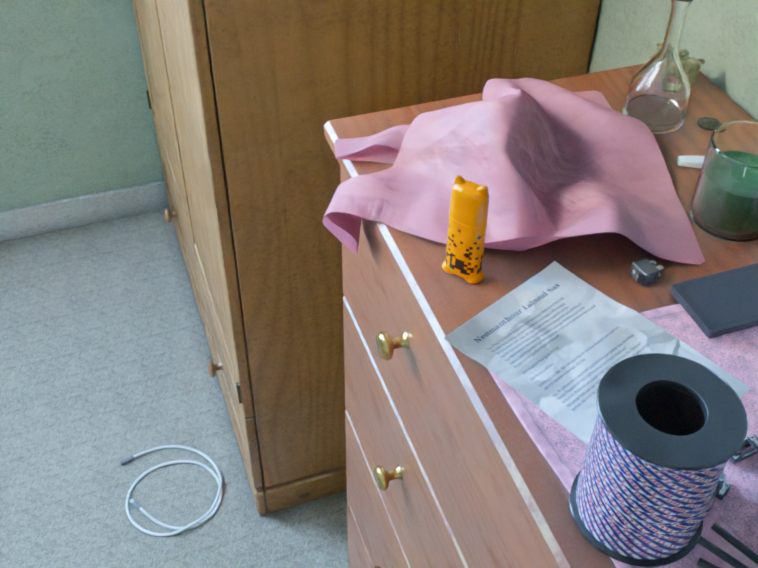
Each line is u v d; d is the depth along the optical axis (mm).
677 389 628
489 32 1308
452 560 989
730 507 692
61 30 2180
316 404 1728
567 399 763
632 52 1296
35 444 2016
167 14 1425
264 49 1210
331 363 1665
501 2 1282
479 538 878
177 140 1775
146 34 1961
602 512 645
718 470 596
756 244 912
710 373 630
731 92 1114
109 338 2243
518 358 795
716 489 689
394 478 1128
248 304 1502
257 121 1279
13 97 2249
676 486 594
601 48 1371
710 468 586
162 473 1965
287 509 1905
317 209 1418
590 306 847
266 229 1411
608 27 1340
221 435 2038
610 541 655
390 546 1288
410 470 1080
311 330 1591
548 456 723
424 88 1335
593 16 1349
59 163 2408
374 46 1262
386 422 1144
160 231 2529
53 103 2293
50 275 2399
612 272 881
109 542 1846
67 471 1966
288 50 1223
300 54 1232
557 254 899
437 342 828
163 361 2191
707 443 588
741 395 769
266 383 1643
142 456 1996
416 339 935
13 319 2285
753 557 642
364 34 1244
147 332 2258
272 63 1228
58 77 2253
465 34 1297
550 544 676
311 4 1190
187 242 2171
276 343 1584
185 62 1326
